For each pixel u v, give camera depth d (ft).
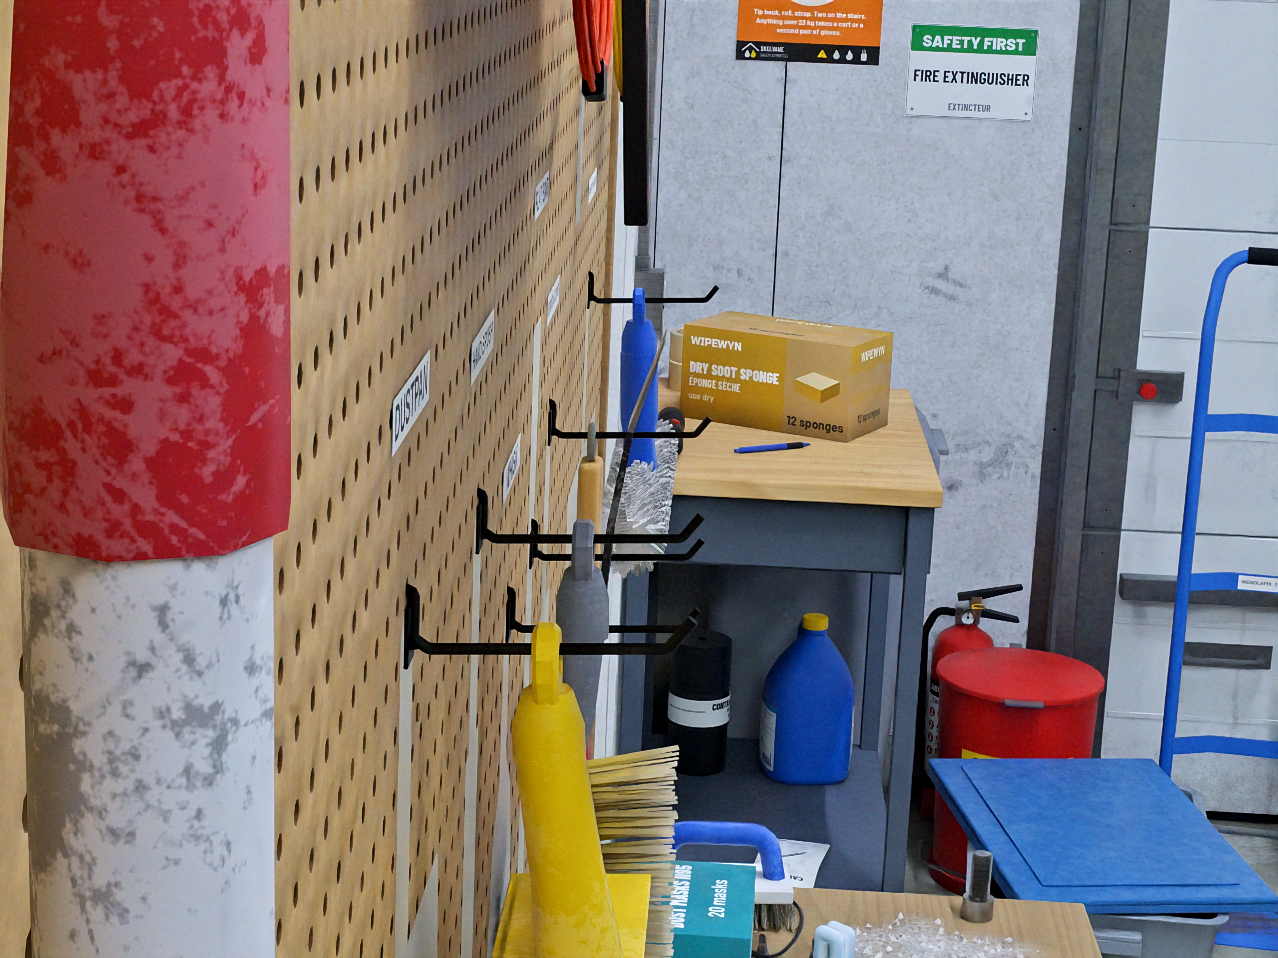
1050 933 7.406
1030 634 15.951
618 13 6.411
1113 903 12.008
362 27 2.373
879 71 15.137
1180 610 14.316
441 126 3.060
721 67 15.180
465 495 3.586
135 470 0.877
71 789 0.920
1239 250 15.115
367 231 2.474
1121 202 15.063
